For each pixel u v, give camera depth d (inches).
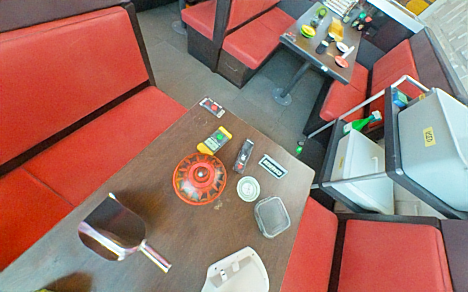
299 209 24.76
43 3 17.32
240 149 26.42
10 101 18.88
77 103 25.69
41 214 23.48
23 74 18.41
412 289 20.50
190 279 17.17
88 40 21.76
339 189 37.12
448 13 65.89
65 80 22.32
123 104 35.17
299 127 74.24
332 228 36.86
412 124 28.44
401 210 36.12
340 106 61.00
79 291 14.49
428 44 56.25
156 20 77.83
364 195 33.62
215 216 20.70
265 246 20.90
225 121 28.08
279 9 86.08
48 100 22.06
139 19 74.45
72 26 19.81
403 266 22.57
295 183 26.68
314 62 50.46
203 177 16.93
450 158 20.25
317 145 64.28
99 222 16.99
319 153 62.60
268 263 20.11
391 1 70.29
